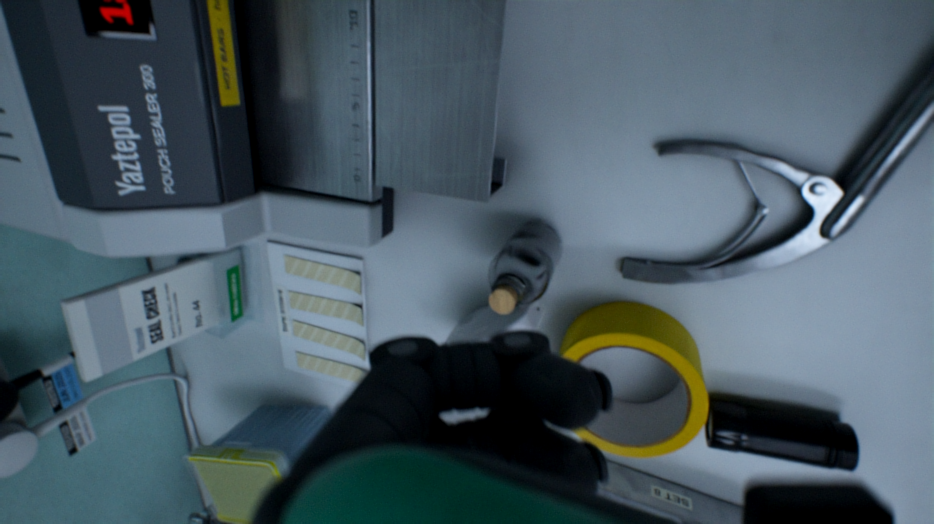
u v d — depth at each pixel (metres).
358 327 0.442
